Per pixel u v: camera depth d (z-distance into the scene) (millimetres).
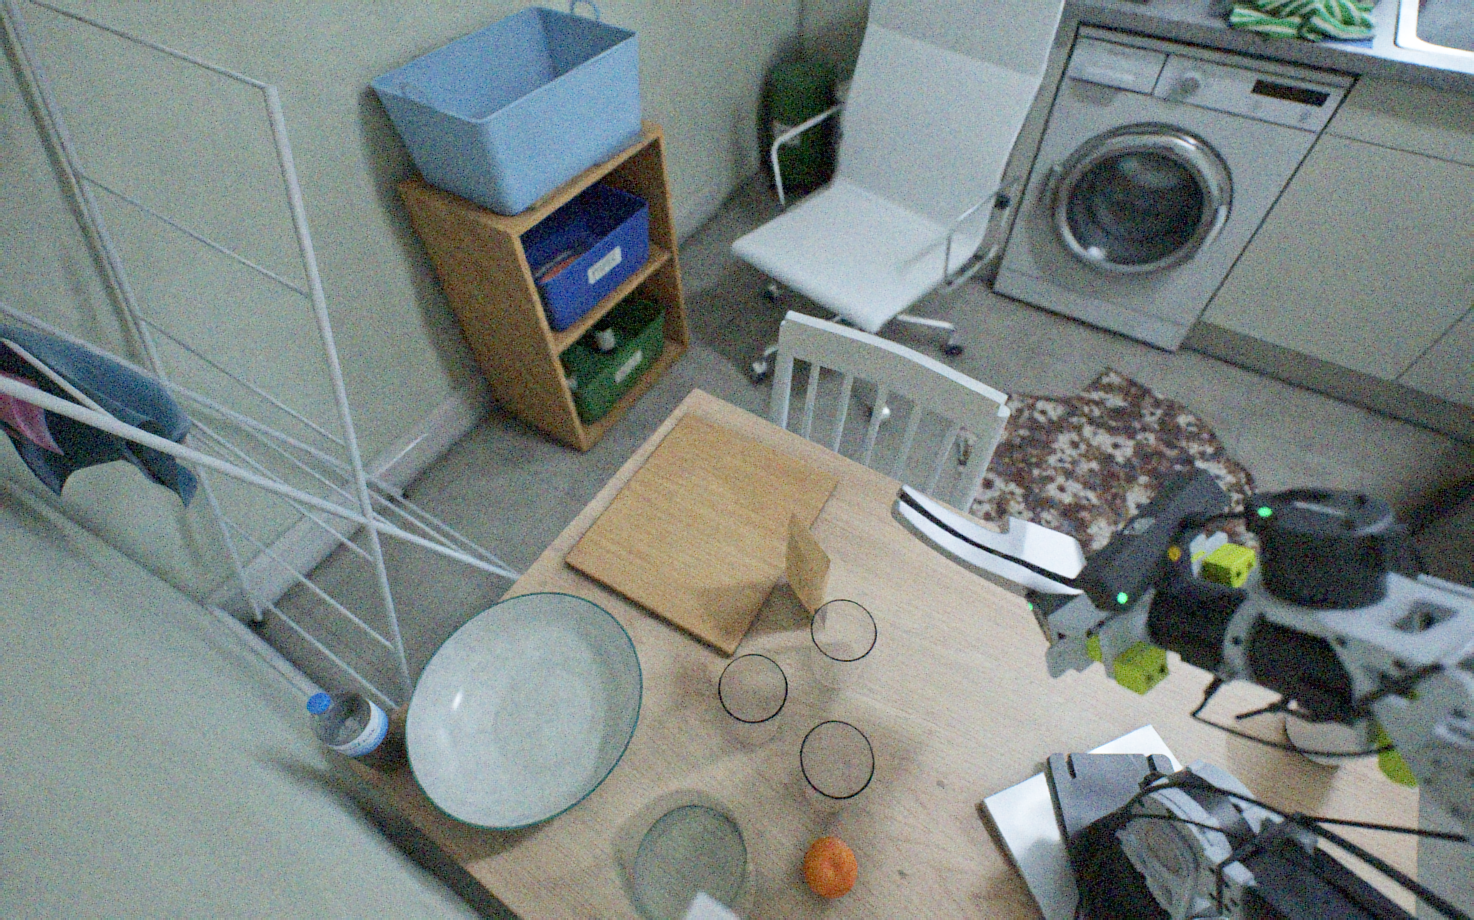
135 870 293
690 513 936
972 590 874
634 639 842
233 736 638
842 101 2407
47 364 799
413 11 1401
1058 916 648
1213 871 510
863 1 2495
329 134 1362
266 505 1584
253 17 1176
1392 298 1739
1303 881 485
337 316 1538
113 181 1109
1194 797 547
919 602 865
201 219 1235
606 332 2119
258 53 1204
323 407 1604
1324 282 1797
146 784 387
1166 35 1591
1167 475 1866
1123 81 1705
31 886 234
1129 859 612
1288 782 729
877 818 715
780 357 1092
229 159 1234
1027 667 811
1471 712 310
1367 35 1459
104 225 1083
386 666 1585
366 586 1715
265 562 1628
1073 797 702
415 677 1568
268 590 1664
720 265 2497
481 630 795
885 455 1939
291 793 601
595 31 1531
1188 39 1574
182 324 1280
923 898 671
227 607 1588
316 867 468
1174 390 2071
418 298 1702
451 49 1458
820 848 666
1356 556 363
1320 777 731
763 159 2880
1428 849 1319
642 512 939
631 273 1846
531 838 710
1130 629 476
